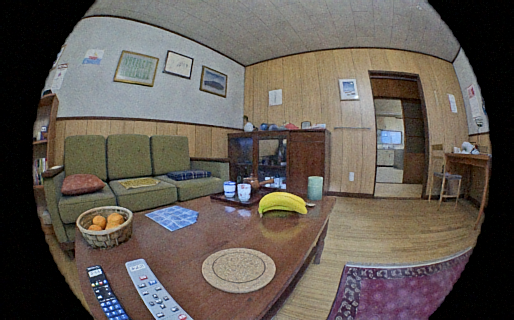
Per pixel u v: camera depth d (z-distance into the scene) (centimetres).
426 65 130.2
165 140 159.4
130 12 84.8
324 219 57.5
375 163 206.6
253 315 17.7
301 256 35.5
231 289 23.2
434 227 81.4
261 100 301.3
